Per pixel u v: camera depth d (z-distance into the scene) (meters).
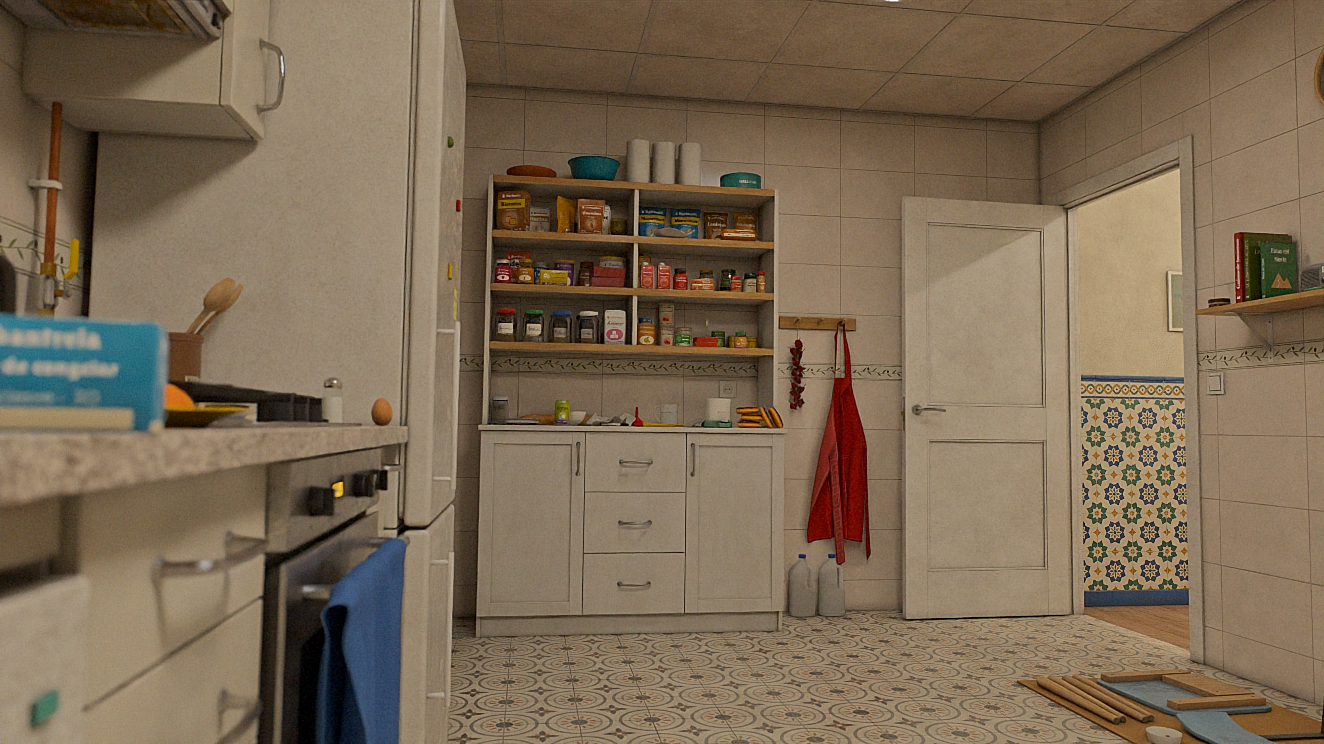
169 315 1.706
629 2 3.455
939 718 2.811
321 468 1.096
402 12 1.805
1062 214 4.499
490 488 3.807
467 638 3.766
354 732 0.986
